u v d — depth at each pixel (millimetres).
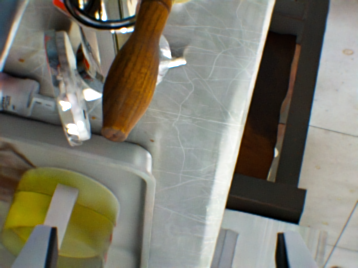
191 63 665
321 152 2315
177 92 700
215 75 670
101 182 841
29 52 699
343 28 1901
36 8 650
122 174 819
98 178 836
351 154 2292
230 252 1058
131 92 456
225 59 651
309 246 1319
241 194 1337
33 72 721
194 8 612
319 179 2427
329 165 2358
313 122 2212
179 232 901
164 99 711
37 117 778
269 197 1338
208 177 797
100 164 813
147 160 769
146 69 464
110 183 839
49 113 768
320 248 1319
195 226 882
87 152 761
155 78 469
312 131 2246
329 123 2201
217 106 703
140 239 921
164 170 804
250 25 614
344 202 2498
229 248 1061
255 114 1633
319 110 2165
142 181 820
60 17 653
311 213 2591
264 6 594
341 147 2276
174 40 646
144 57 467
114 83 458
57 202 757
